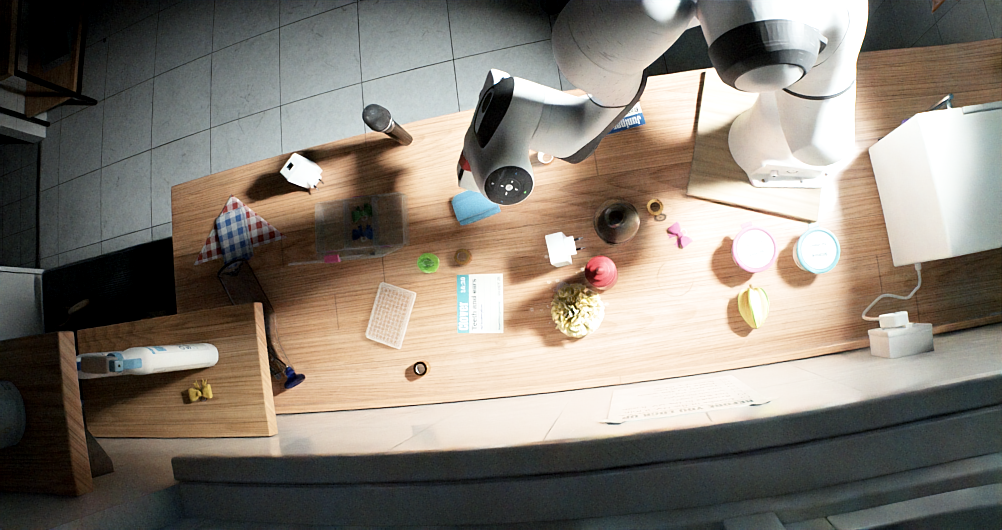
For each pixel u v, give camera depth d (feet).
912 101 3.372
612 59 1.833
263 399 3.002
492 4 7.182
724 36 1.567
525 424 2.629
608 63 1.860
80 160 8.740
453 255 4.012
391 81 7.421
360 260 4.162
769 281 3.552
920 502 1.262
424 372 3.940
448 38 7.284
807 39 1.498
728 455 1.580
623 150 3.800
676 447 1.607
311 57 7.724
